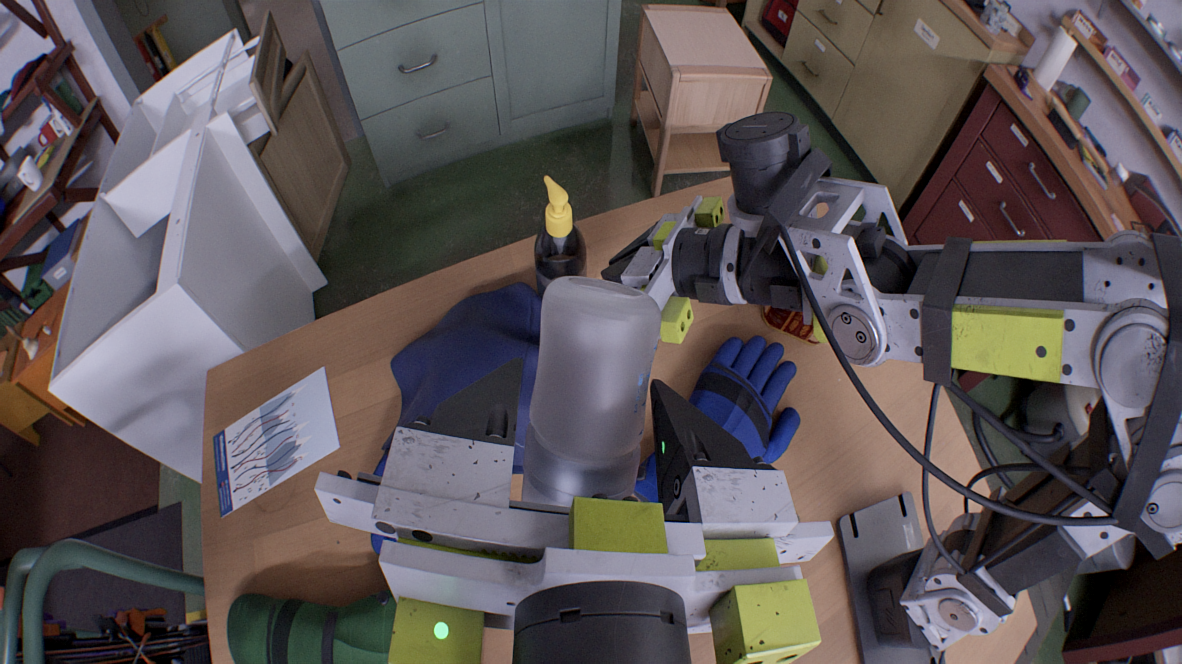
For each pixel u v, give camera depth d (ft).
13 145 2.299
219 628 1.129
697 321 1.824
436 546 0.391
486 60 4.729
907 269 0.820
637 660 0.311
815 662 1.224
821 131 6.495
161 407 2.310
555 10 4.606
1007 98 2.877
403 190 5.504
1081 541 0.474
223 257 2.552
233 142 2.827
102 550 0.827
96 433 3.558
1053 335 0.449
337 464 1.485
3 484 2.710
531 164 5.746
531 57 4.968
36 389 2.653
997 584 0.709
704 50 4.374
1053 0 2.778
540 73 5.191
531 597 0.371
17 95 1.714
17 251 3.094
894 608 1.131
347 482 0.411
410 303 1.815
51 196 2.278
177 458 2.735
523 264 1.922
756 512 0.465
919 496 1.481
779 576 0.413
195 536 3.305
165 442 2.534
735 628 0.367
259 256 3.235
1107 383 0.363
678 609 0.372
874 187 0.860
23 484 2.868
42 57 1.998
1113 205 2.245
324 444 1.510
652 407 0.679
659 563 0.366
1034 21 3.163
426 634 0.372
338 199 5.436
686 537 0.425
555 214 1.437
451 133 5.279
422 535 0.377
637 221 2.055
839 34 5.333
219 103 3.515
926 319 0.670
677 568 0.366
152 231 3.161
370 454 1.514
